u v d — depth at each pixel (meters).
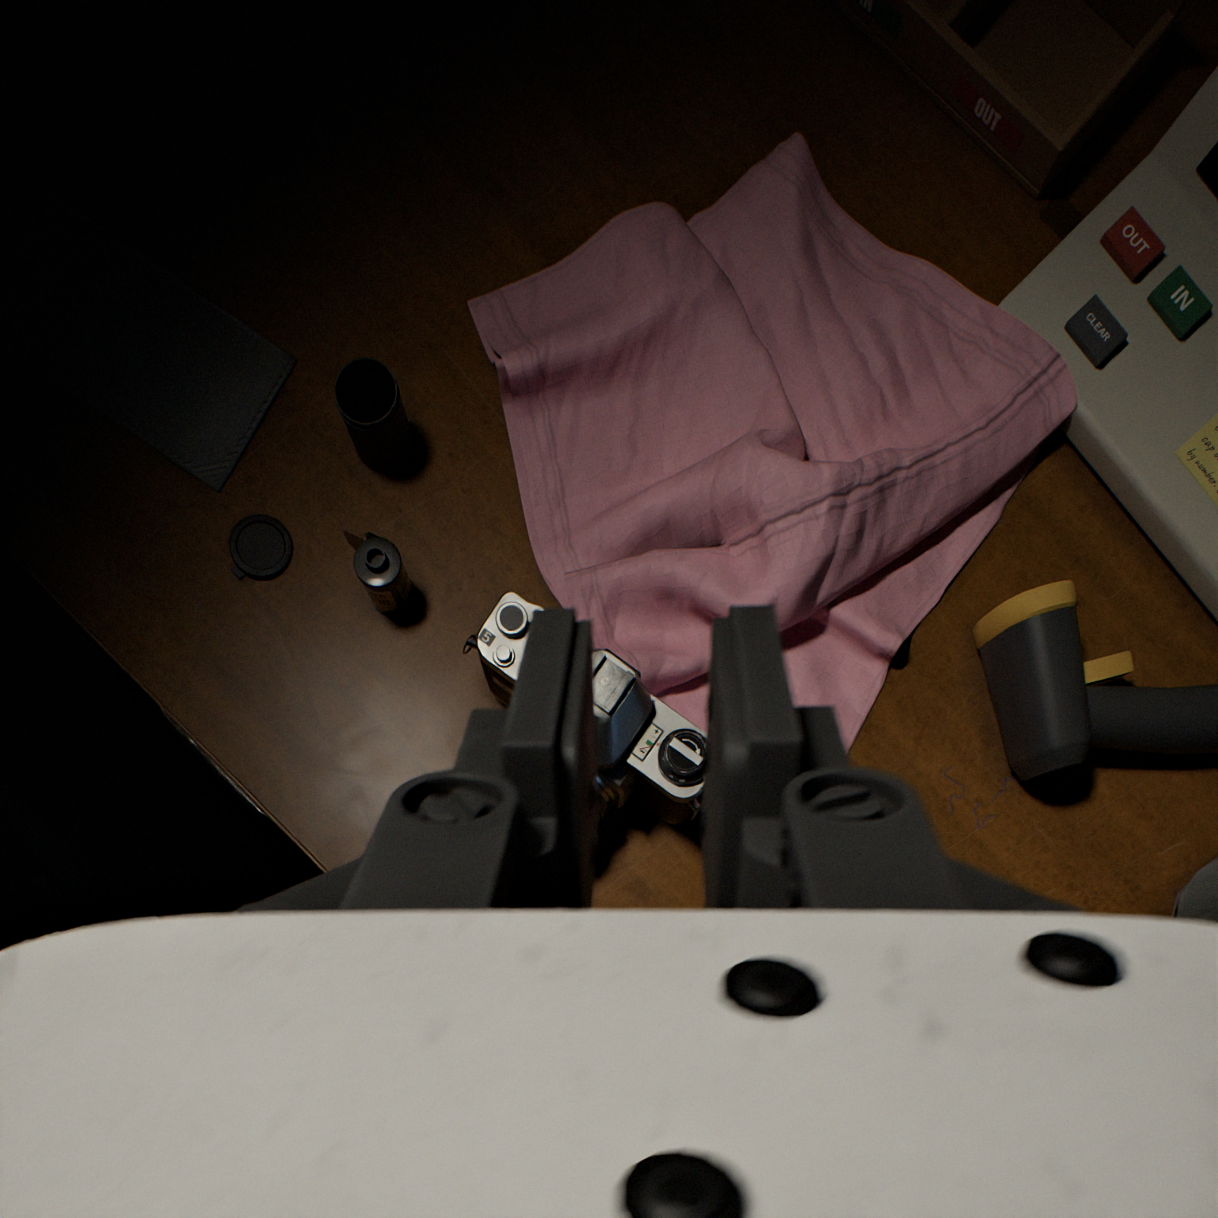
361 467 0.606
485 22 0.584
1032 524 0.602
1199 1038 0.059
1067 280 0.561
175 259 0.598
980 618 0.607
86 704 1.500
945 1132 0.052
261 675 0.617
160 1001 0.065
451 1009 0.062
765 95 0.585
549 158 0.589
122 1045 0.061
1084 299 0.562
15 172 0.614
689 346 0.585
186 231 0.596
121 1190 0.051
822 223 0.585
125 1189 0.051
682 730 0.546
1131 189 0.549
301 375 0.602
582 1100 0.054
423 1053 0.058
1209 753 0.612
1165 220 0.550
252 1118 0.054
